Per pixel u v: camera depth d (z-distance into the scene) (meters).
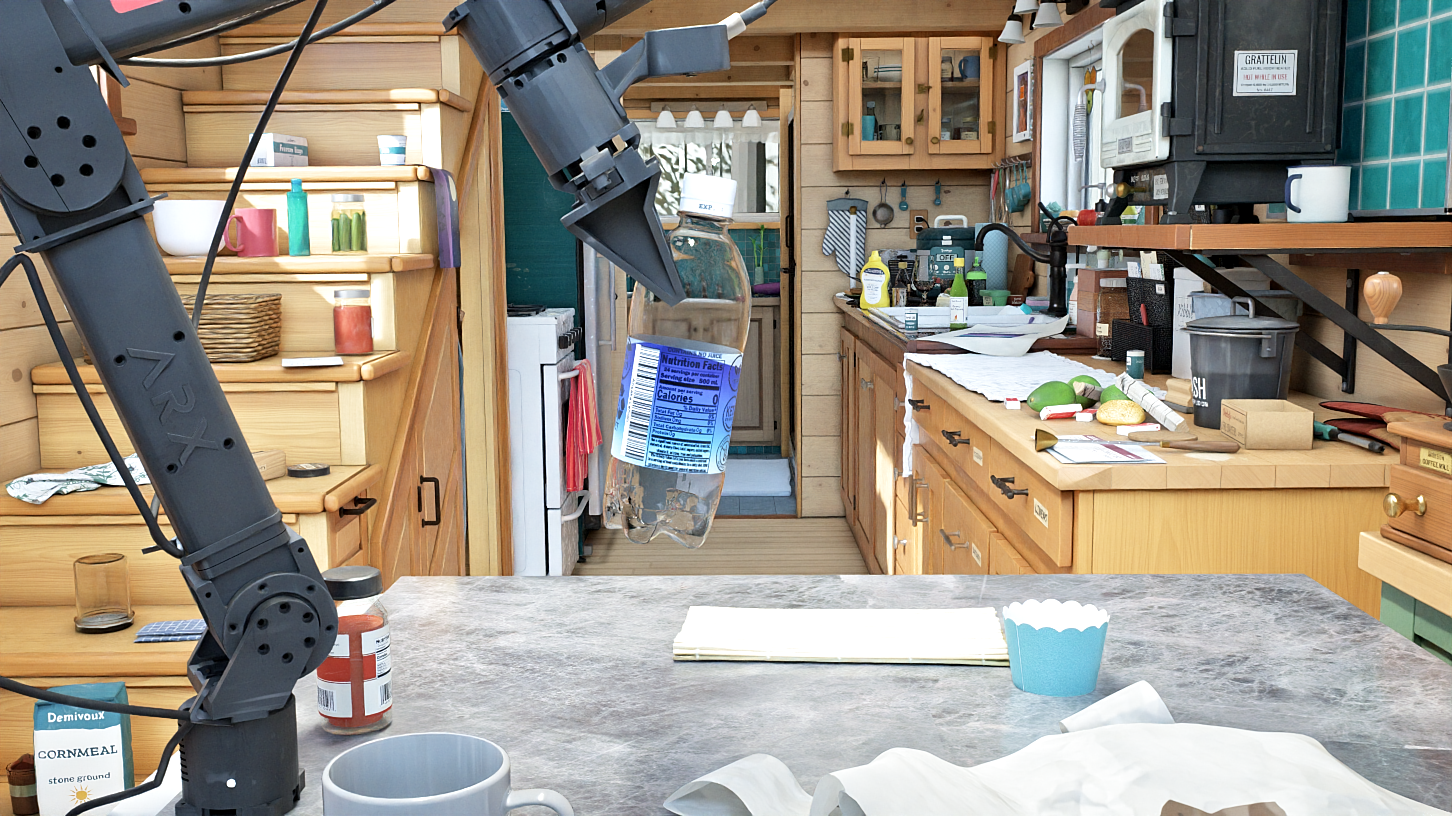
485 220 3.839
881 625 1.065
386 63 3.466
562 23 0.776
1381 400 2.232
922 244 4.987
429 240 3.095
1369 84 2.185
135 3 0.673
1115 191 2.400
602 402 5.003
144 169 2.969
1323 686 0.940
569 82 0.776
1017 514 2.068
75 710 1.855
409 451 2.885
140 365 0.690
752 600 1.172
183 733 0.722
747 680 0.964
